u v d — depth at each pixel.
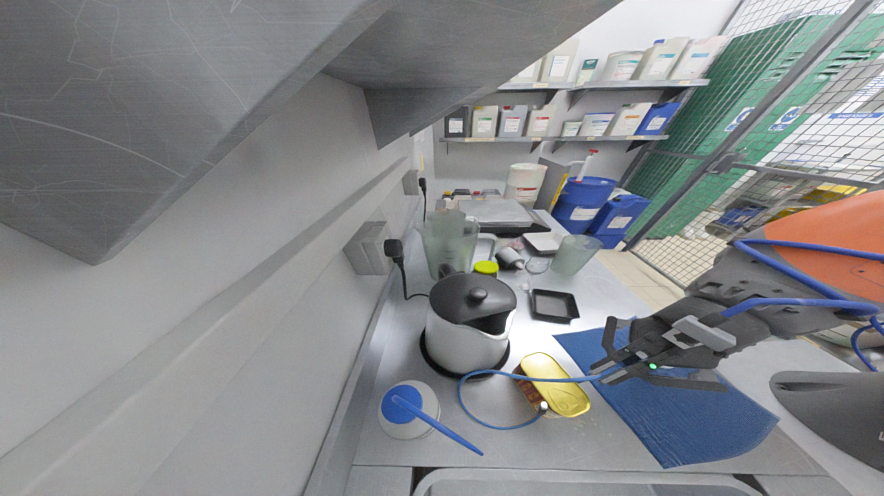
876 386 0.388
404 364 0.396
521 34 0.138
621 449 0.290
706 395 0.345
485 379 0.366
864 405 0.388
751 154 1.620
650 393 0.348
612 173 2.163
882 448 0.371
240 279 0.146
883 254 0.165
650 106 1.623
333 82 0.267
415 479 0.805
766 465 0.275
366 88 0.345
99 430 0.075
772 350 0.578
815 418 0.427
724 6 1.318
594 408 0.332
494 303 0.264
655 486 0.381
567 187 1.849
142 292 0.101
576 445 0.294
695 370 0.379
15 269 0.071
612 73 1.436
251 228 0.157
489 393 0.352
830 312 0.182
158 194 0.058
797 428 0.433
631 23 1.377
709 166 1.443
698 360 0.228
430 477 0.270
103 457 0.076
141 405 0.086
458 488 0.391
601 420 0.318
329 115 0.259
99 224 0.066
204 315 0.119
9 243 0.070
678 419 0.317
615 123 1.677
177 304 0.114
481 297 0.249
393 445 0.297
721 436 0.300
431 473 0.273
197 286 0.123
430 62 0.200
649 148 1.971
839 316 0.181
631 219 1.942
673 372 0.377
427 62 0.200
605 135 1.786
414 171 0.669
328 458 0.228
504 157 2.054
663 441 0.296
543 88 1.456
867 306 0.151
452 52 0.172
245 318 0.129
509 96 1.683
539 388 0.293
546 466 0.277
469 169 2.152
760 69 1.224
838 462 0.390
